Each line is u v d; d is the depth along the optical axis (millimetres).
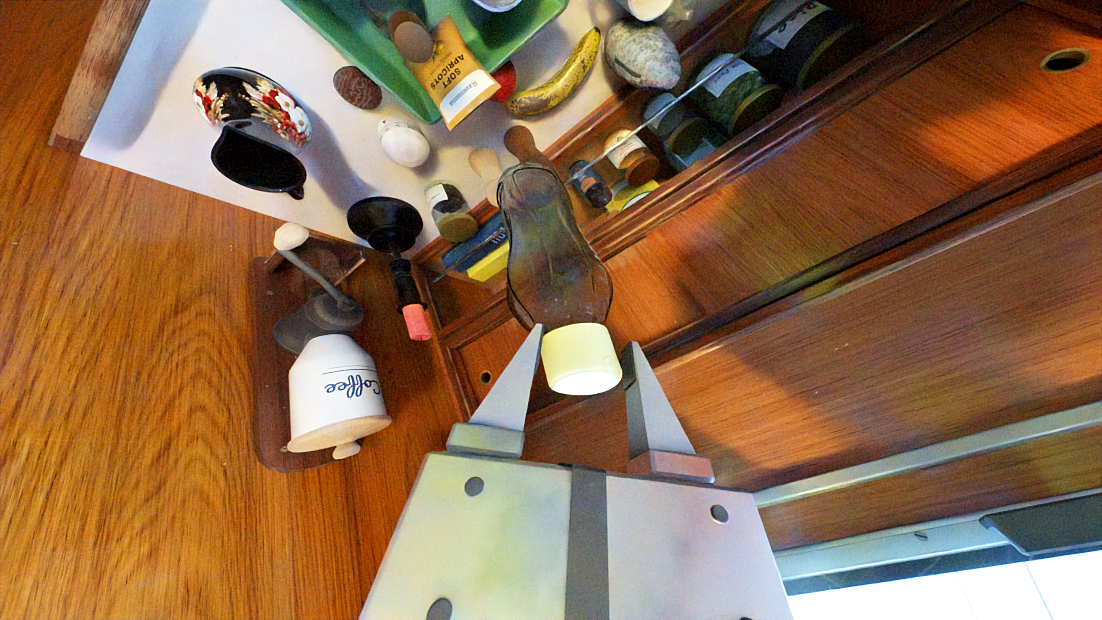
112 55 279
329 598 302
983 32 338
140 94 330
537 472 103
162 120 355
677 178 440
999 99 322
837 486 188
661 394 163
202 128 374
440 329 611
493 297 560
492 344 592
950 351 205
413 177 539
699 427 268
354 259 482
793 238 385
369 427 343
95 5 485
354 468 386
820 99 385
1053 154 278
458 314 756
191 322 345
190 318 347
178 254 374
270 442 327
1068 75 303
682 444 143
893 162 353
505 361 570
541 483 101
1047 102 306
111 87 300
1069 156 273
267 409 342
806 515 195
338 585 313
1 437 223
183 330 336
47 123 350
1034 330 189
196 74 333
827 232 370
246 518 291
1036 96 310
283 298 429
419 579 78
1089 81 296
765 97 480
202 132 378
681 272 441
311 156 448
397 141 422
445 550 83
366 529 358
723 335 386
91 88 291
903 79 364
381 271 634
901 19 459
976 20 324
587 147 610
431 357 600
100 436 255
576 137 543
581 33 436
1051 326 186
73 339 274
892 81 365
